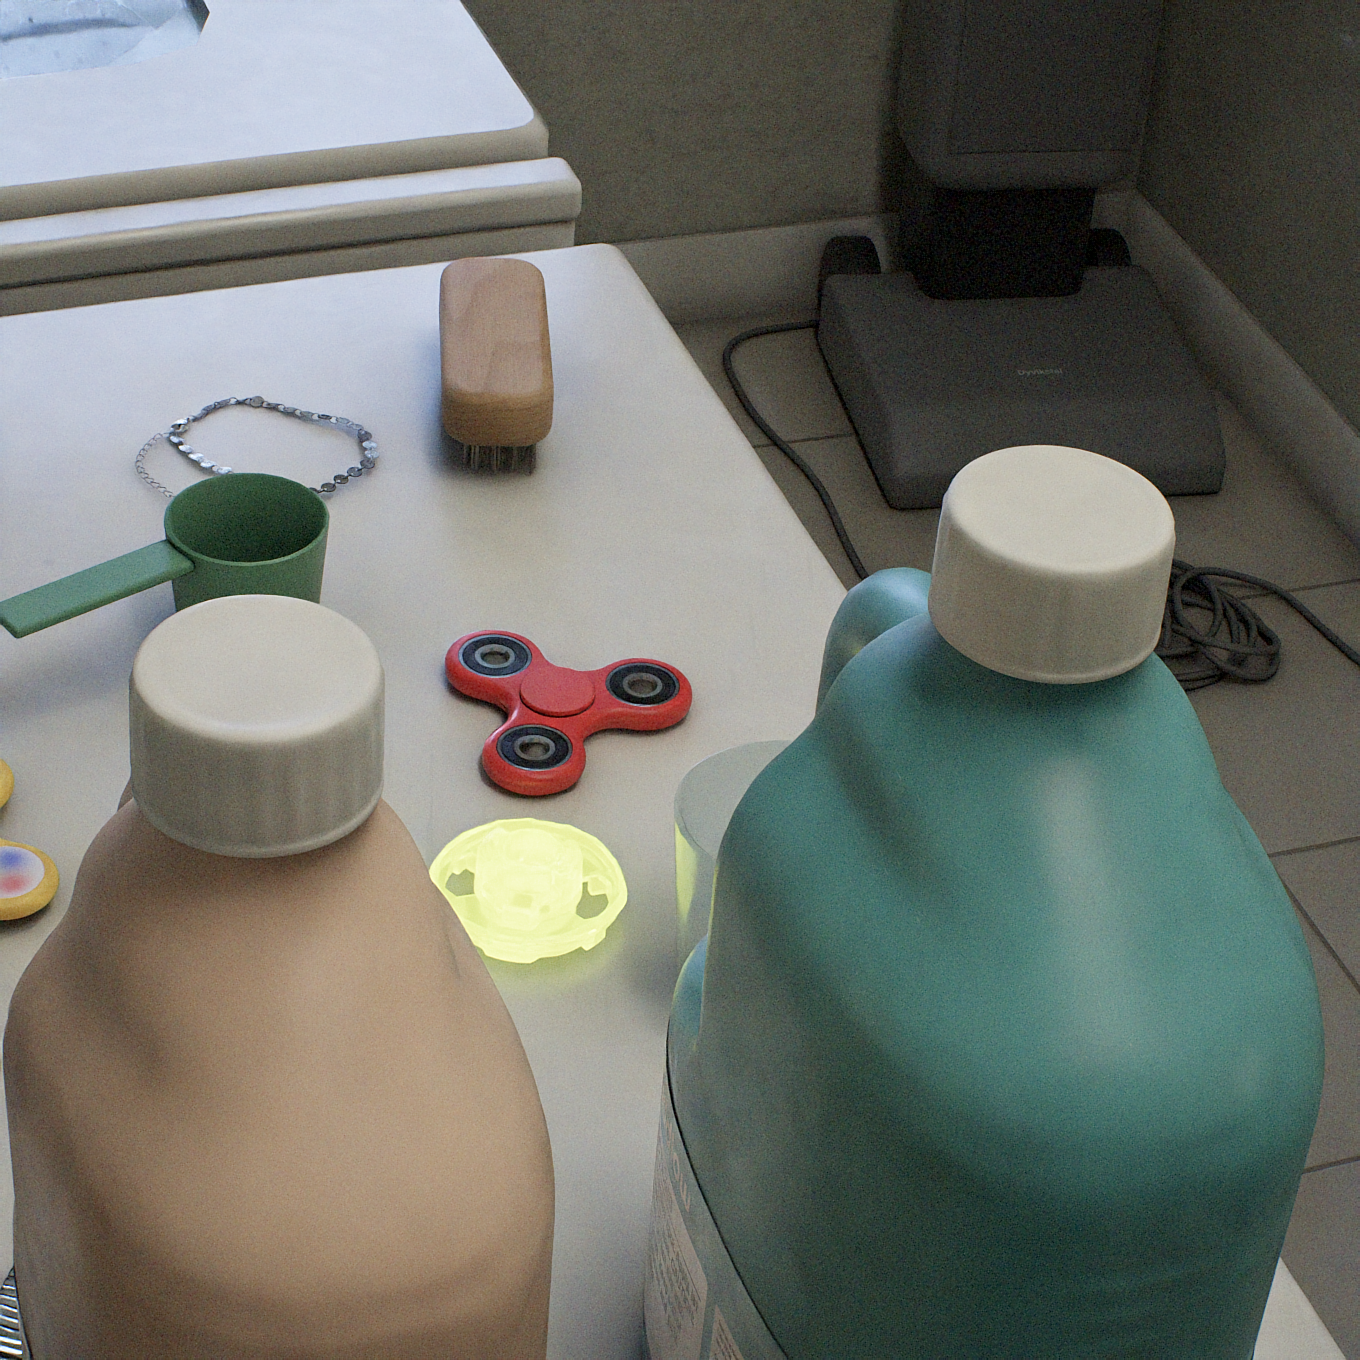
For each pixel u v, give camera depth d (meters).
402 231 1.238
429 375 1.141
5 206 1.208
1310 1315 0.813
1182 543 2.758
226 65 1.298
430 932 0.573
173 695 0.545
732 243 2.960
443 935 0.577
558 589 1.043
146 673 0.549
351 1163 0.550
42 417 1.105
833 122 2.931
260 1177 0.547
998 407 2.778
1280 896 0.622
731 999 0.654
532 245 1.261
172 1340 0.554
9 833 0.930
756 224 2.968
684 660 1.017
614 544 1.065
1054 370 2.821
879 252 3.016
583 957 0.904
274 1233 0.545
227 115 1.263
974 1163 0.586
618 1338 0.793
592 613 1.034
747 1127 0.655
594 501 1.084
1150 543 0.591
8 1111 0.608
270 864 0.555
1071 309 2.894
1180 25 2.946
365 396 1.127
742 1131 0.659
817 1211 0.628
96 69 1.289
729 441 1.119
